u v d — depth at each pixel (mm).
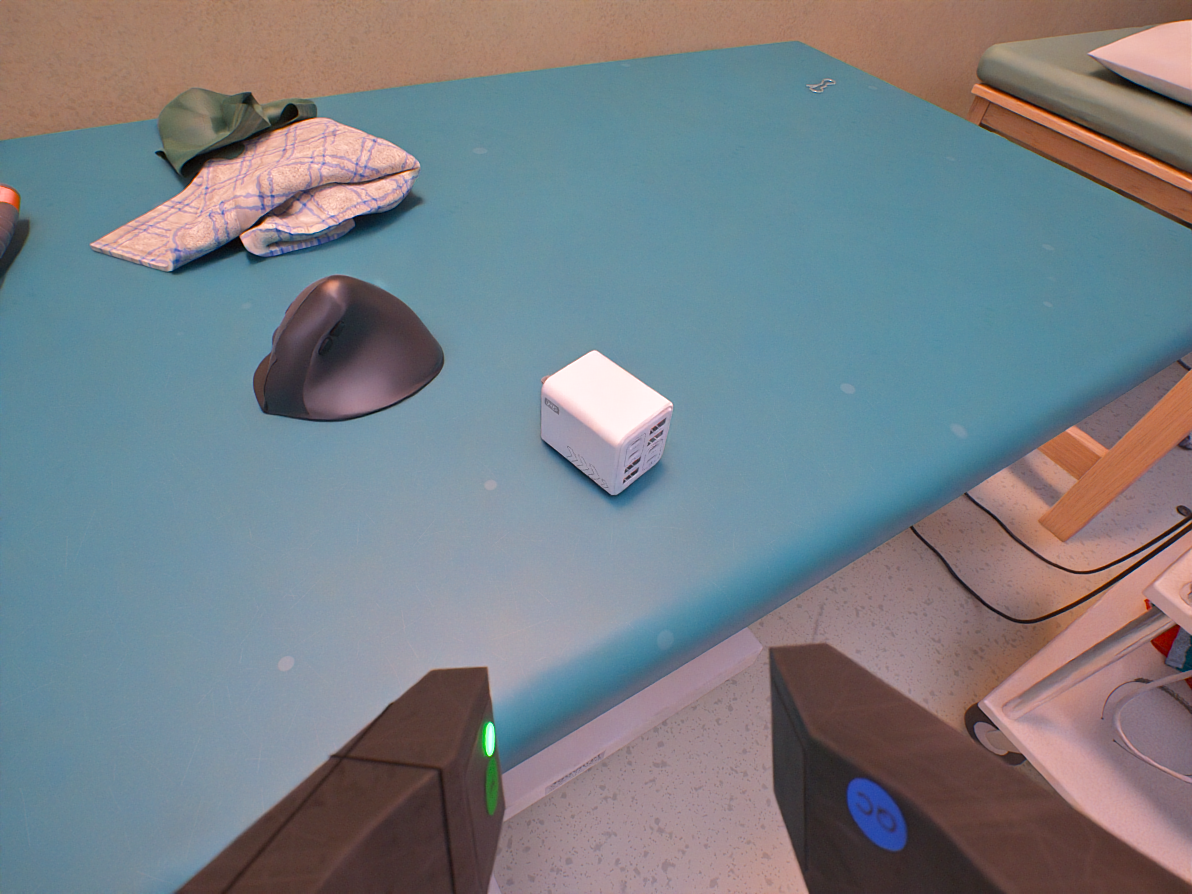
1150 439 1024
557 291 447
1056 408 417
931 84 1233
